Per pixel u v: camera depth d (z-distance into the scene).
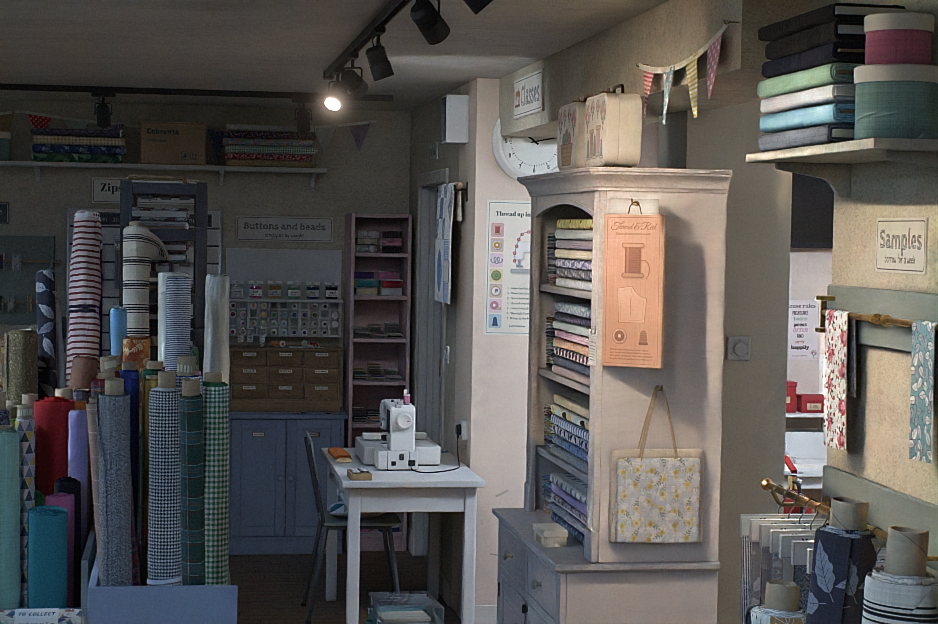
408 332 10.239
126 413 4.043
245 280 10.451
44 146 10.006
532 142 8.208
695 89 5.014
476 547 8.296
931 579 2.101
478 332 8.253
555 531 5.973
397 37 6.535
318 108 10.459
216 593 4.105
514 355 8.284
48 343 5.519
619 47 5.971
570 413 6.217
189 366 4.277
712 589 5.771
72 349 5.521
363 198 10.548
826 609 2.332
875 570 2.137
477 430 8.273
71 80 8.757
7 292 10.245
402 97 9.474
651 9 5.570
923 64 3.857
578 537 6.058
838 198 4.698
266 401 10.208
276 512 10.107
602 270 5.669
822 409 8.909
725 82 5.110
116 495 4.058
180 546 4.203
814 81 4.198
